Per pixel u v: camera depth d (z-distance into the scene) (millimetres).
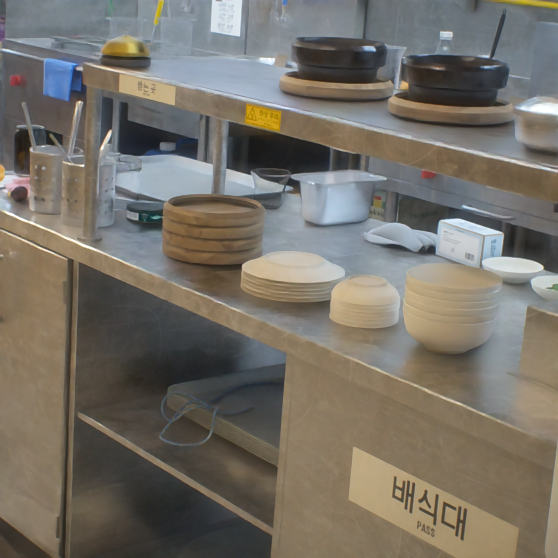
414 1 4865
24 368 2627
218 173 2546
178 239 2289
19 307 2611
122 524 2657
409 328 1894
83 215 2409
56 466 2573
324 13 5176
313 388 1950
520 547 1670
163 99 2159
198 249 2276
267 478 2265
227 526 2790
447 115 1820
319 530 1980
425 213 4427
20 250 2579
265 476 2272
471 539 1734
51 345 2529
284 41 5384
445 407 1725
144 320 2555
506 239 4603
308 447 1976
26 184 2749
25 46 5659
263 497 2191
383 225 2524
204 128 4803
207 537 2652
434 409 1741
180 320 2606
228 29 5642
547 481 1622
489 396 1735
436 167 1703
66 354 2498
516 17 4505
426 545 1803
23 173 2913
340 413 1909
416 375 1799
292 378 1987
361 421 1876
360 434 1881
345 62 2003
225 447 2385
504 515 1684
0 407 2730
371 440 1864
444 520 1769
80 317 2468
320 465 1959
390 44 4987
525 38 4487
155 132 5435
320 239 2517
